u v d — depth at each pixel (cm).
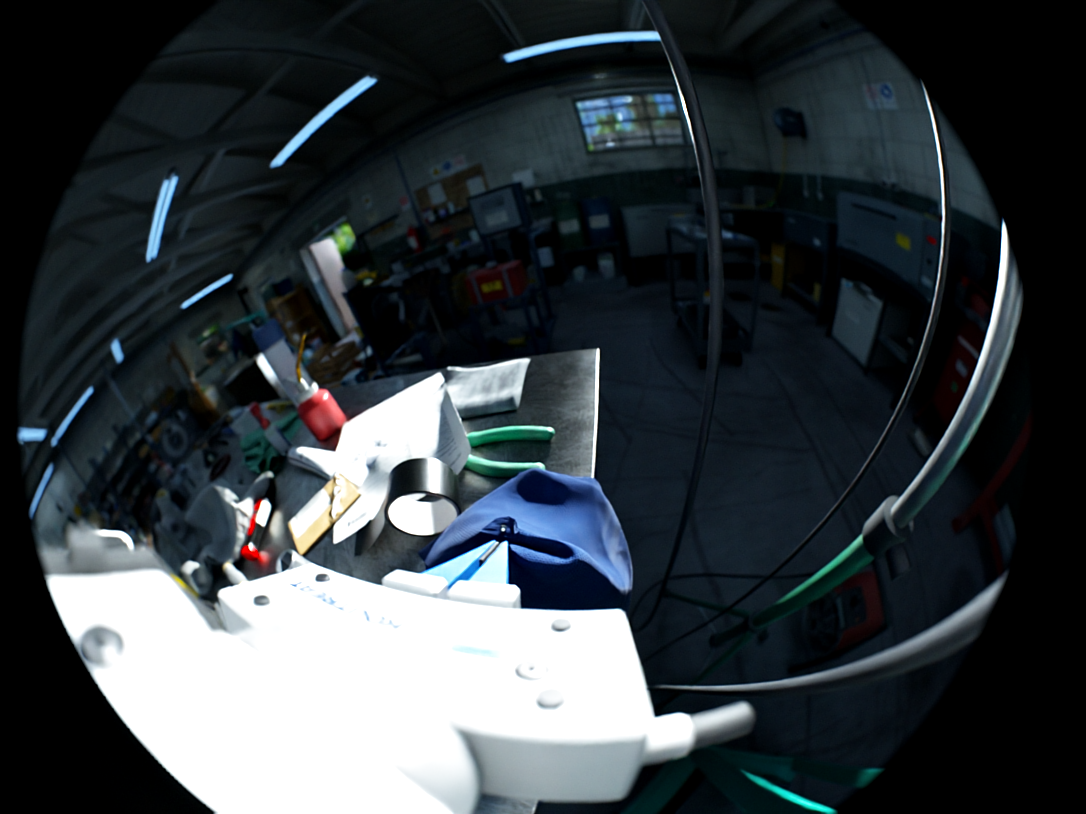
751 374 146.9
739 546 81.2
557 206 279.7
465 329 255.6
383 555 25.4
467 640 5.6
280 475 41.9
